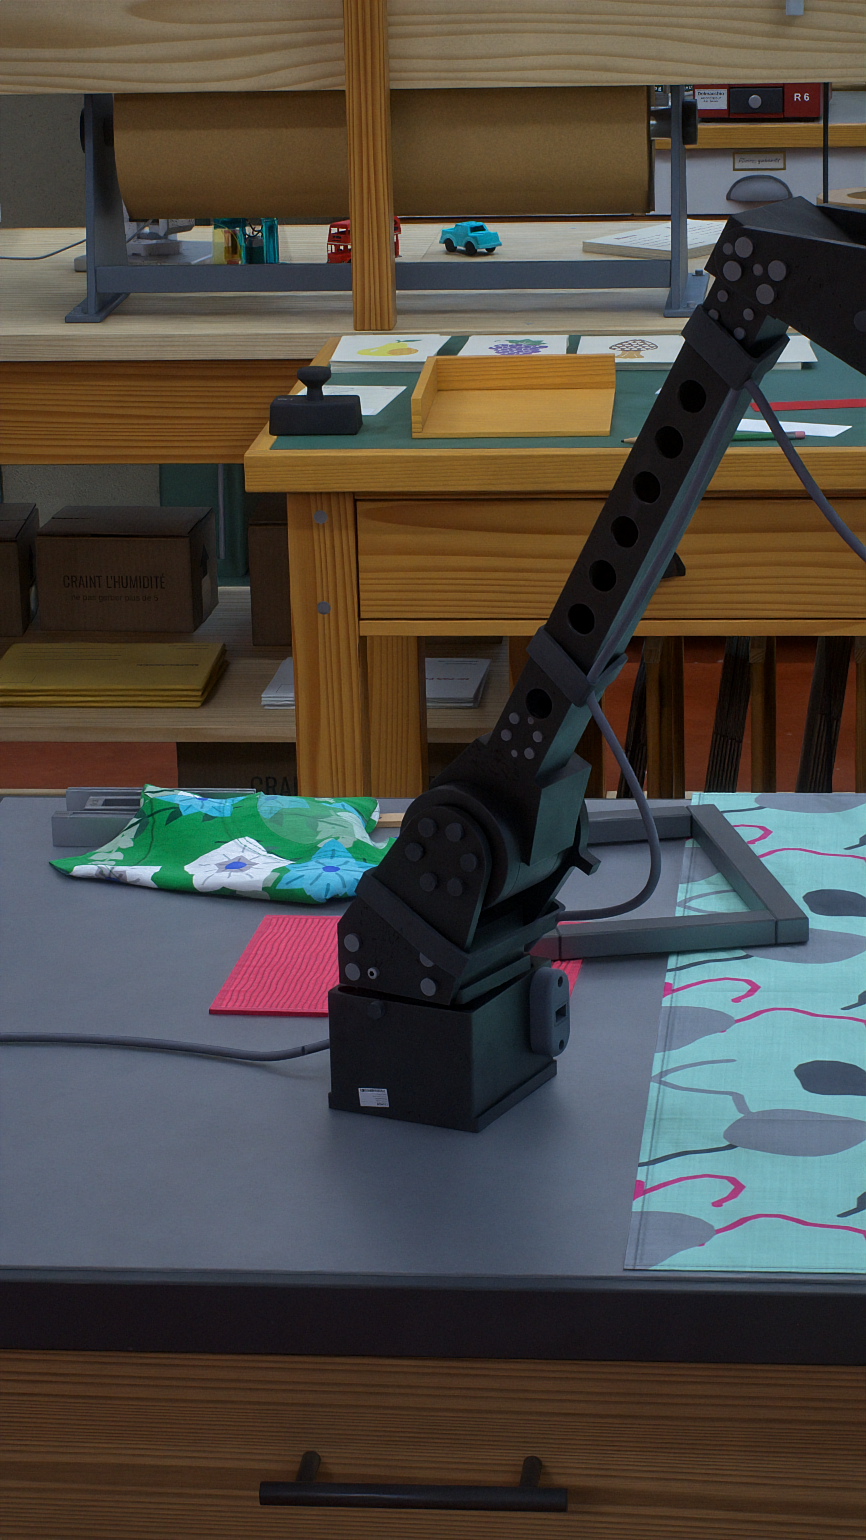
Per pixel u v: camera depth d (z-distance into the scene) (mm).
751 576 3743
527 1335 1872
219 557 6778
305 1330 1883
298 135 4392
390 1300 1874
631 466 1917
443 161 4388
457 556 3767
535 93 4363
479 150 4377
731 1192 1962
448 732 4480
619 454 3687
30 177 6912
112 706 4596
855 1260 1878
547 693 1980
